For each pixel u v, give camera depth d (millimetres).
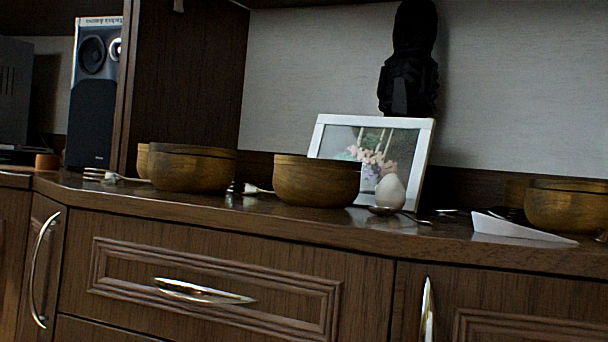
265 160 1384
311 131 1344
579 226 825
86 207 766
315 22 1351
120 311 739
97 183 942
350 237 593
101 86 1245
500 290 574
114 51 1251
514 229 669
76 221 781
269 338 638
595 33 1085
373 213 802
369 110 1280
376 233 580
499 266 571
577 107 1092
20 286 1011
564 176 1085
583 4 1097
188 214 690
